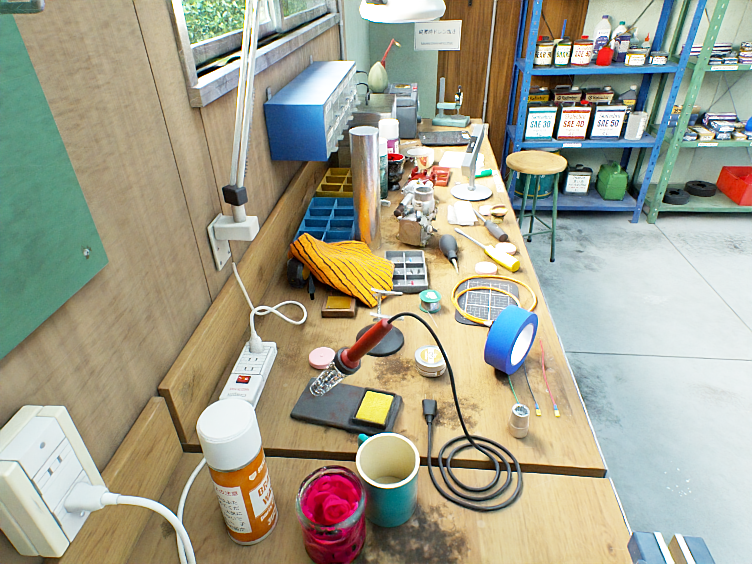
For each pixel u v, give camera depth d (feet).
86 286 1.809
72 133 1.721
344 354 2.433
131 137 2.061
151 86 2.203
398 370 2.917
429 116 11.381
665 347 7.356
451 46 10.544
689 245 9.957
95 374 1.875
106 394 1.944
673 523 5.081
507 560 1.985
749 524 5.073
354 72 5.210
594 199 11.040
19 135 1.443
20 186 1.449
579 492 2.231
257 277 3.484
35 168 1.502
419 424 2.572
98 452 1.911
